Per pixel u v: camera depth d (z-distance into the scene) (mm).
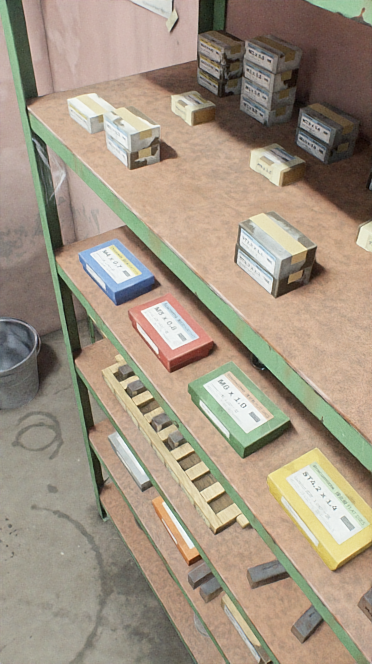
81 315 2502
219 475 792
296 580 704
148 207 697
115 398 1241
